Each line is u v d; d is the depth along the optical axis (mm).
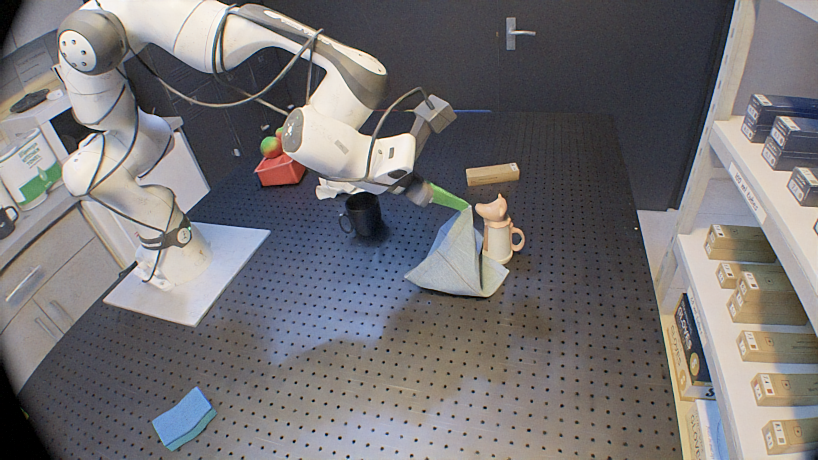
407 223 1069
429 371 716
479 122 1513
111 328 858
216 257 1016
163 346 809
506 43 1902
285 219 1137
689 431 848
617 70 1840
